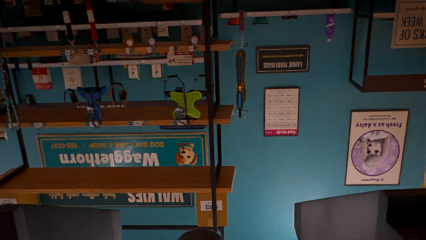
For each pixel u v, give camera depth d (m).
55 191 2.708
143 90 4.411
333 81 4.229
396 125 4.339
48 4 3.797
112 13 4.145
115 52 2.347
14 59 2.737
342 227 0.138
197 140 4.565
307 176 4.634
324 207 0.151
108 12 4.144
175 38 4.189
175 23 3.708
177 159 4.666
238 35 4.132
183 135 4.556
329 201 0.146
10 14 4.223
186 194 2.862
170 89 4.385
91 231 0.156
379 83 3.568
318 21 4.029
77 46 2.597
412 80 3.539
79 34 4.245
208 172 2.875
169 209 4.920
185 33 2.724
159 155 4.665
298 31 4.076
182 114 2.381
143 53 2.389
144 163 4.715
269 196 4.759
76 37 4.259
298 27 4.063
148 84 4.383
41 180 2.852
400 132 4.363
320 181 4.644
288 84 4.274
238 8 4.039
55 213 0.131
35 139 4.715
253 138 4.517
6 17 4.237
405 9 2.092
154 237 5.080
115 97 4.434
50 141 4.701
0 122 2.577
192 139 4.565
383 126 4.353
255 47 4.163
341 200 0.137
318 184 4.659
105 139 4.642
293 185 4.687
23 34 3.932
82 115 2.675
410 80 3.540
